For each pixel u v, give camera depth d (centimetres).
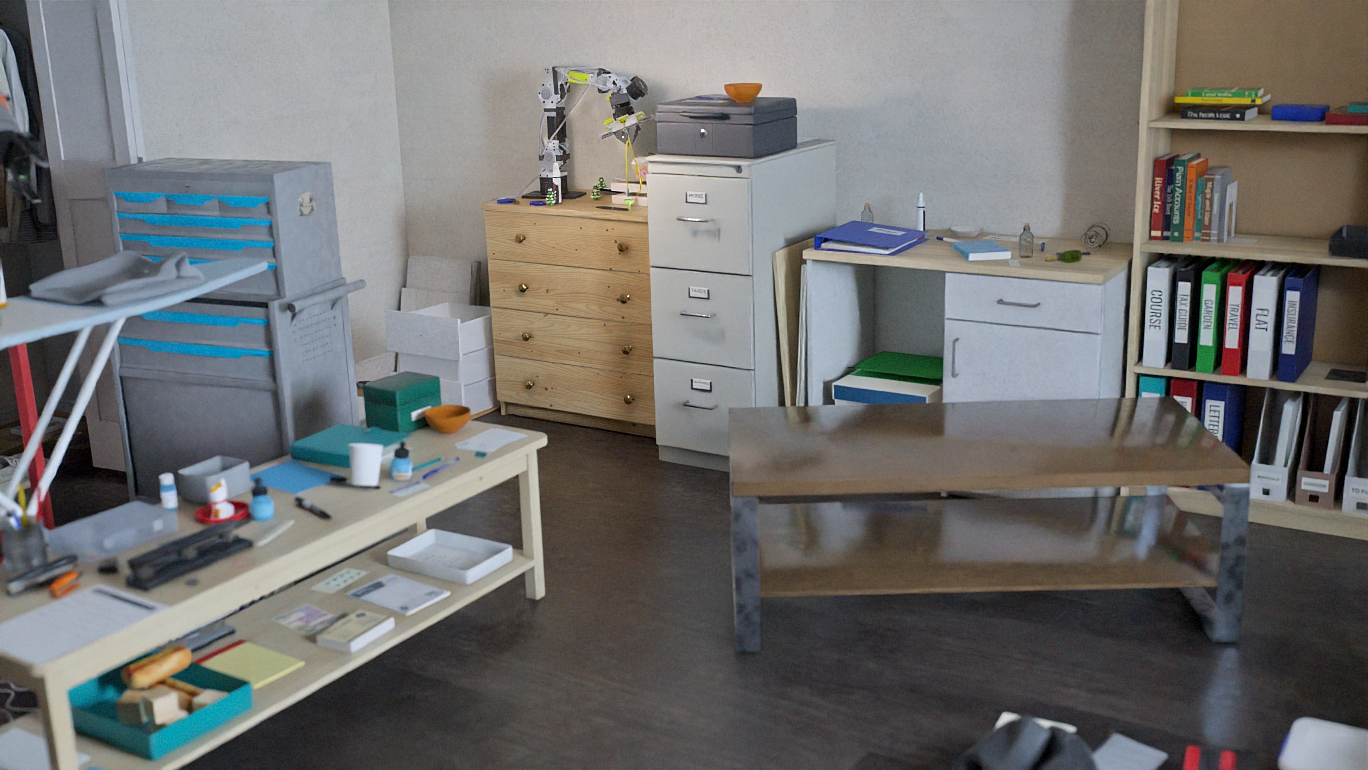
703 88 523.6
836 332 482.9
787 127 471.6
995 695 333.8
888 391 461.5
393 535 440.2
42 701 268.1
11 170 325.9
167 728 294.4
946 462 353.7
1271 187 428.9
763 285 468.4
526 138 570.5
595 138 553.4
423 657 361.2
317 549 315.3
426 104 592.9
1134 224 454.8
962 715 325.5
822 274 469.3
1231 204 436.0
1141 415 384.6
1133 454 355.1
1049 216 468.4
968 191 480.7
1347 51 409.7
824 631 368.3
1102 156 454.9
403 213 612.4
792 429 382.2
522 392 545.2
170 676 327.6
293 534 319.2
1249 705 325.9
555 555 421.4
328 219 426.3
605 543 429.0
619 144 548.4
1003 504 404.1
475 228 595.2
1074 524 388.4
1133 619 369.5
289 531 321.0
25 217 500.8
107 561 303.8
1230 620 352.7
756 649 356.4
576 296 520.9
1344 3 407.1
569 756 313.8
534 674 350.7
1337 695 329.0
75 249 484.2
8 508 325.5
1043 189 467.3
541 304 530.2
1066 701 330.2
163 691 299.9
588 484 478.3
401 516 342.2
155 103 502.7
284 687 322.2
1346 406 421.4
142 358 431.8
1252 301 413.8
